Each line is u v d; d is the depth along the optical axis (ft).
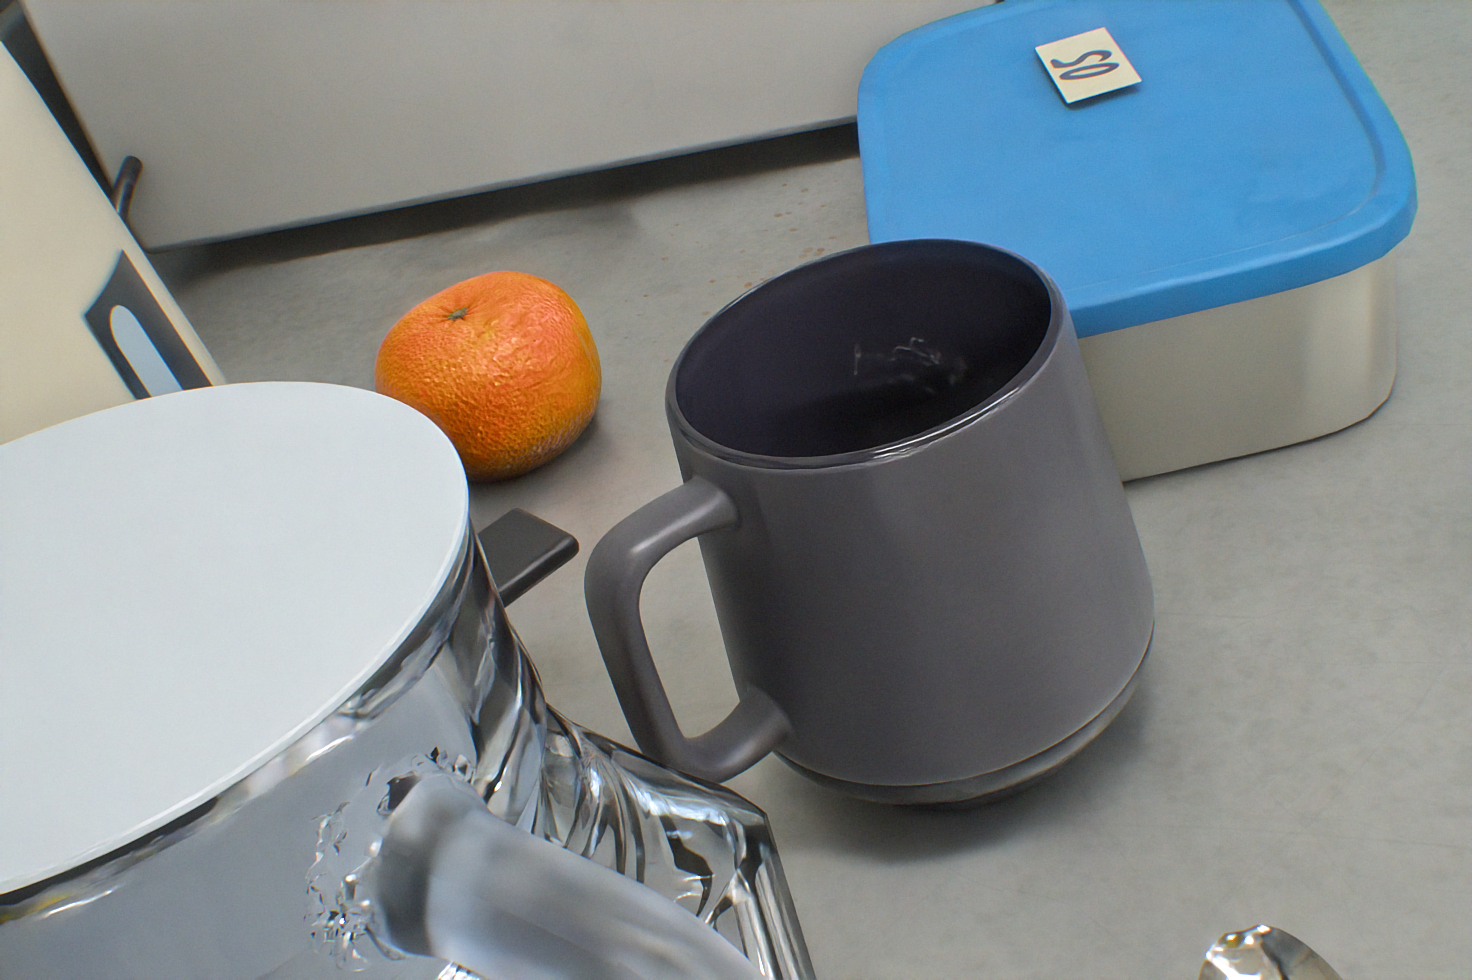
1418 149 1.864
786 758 1.309
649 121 2.173
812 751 1.273
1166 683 1.369
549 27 2.122
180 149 2.276
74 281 1.044
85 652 0.628
